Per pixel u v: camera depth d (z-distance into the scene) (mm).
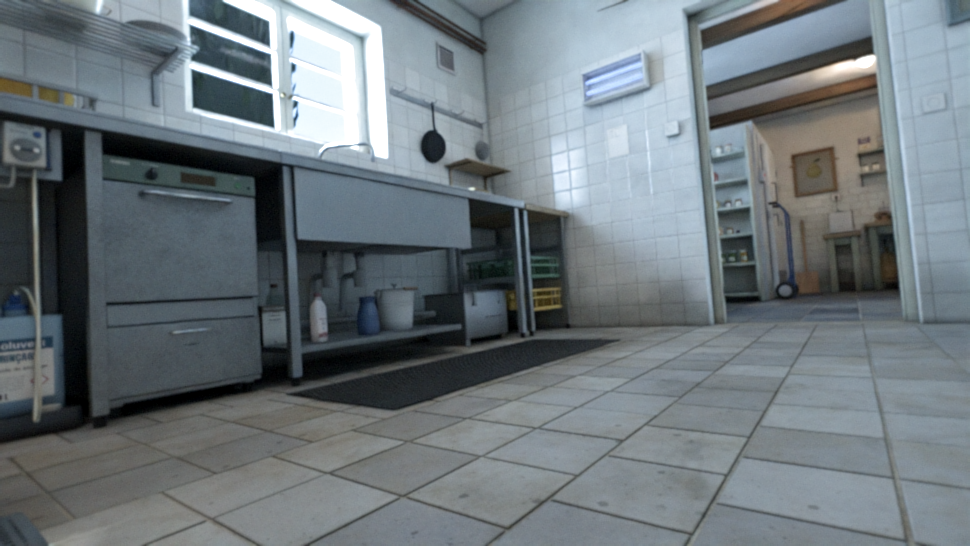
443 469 826
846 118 6464
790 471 719
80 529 685
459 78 3821
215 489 806
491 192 4039
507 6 3948
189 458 990
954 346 1684
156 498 782
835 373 1374
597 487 709
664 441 892
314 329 1987
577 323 3567
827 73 5520
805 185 6742
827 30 4530
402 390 1532
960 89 2303
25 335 1319
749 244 5645
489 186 4023
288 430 1158
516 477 767
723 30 4243
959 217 2307
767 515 593
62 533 676
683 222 3096
